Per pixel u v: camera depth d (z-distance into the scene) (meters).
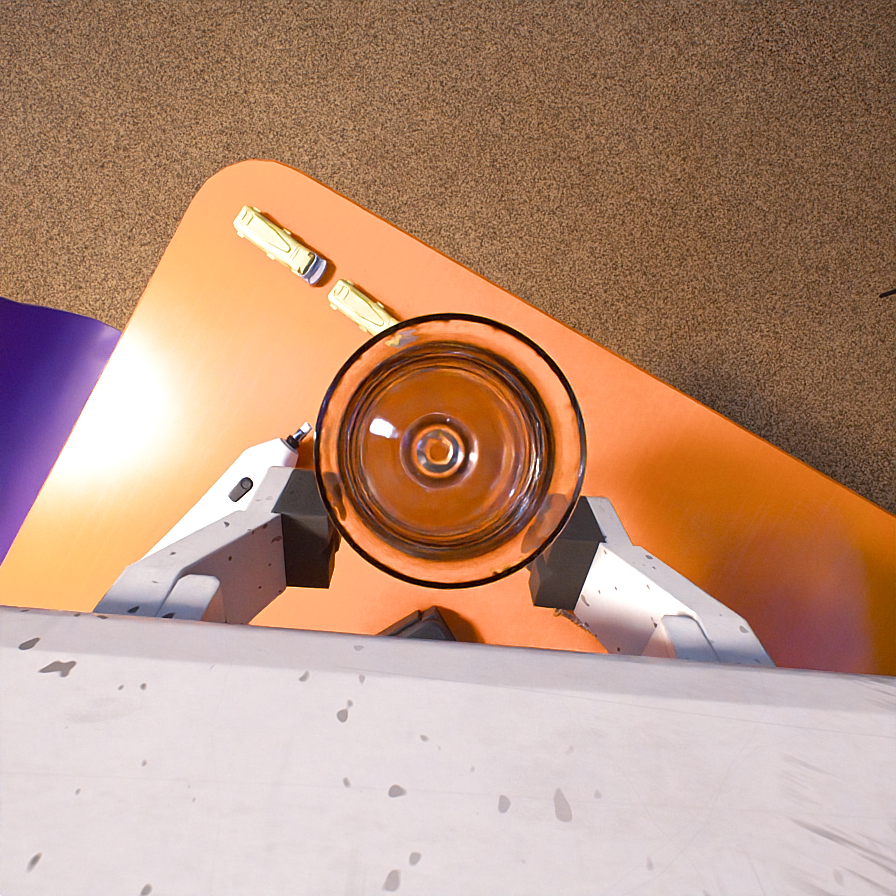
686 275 0.979
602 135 0.966
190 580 0.068
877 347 0.988
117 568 0.256
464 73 0.959
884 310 0.985
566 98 0.962
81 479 0.253
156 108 0.958
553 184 0.969
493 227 0.973
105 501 0.254
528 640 0.259
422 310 0.250
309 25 0.953
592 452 0.254
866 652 0.260
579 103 0.962
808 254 0.979
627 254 0.977
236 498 0.232
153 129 0.960
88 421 0.252
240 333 0.250
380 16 0.953
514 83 0.960
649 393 0.253
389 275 0.249
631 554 0.085
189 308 0.250
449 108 0.961
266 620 0.257
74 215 0.967
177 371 0.251
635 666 0.056
